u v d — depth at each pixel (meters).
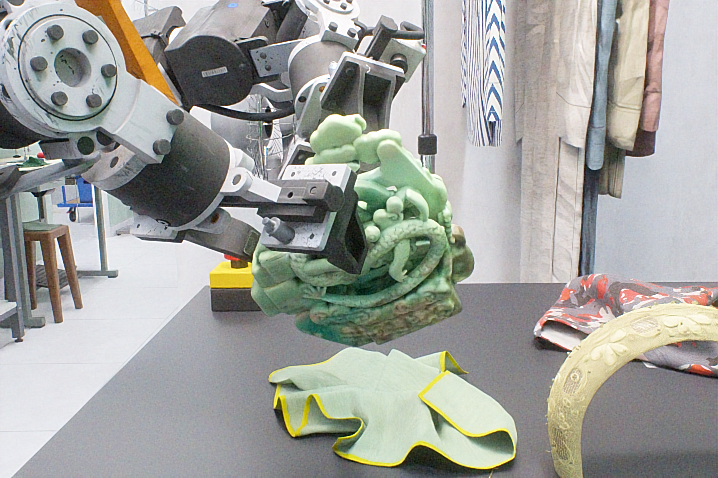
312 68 0.520
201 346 0.808
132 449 0.565
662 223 1.689
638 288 0.809
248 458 0.547
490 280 1.721
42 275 3.950
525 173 1.488
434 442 0.521
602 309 0.853
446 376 0.622
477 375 0.705
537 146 1.389
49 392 2.595
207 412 0.631
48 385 2.662
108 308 3.687
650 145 1.185
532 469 0.522
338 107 0.484
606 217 1.688
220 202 0.383
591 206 1.241
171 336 0.845
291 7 0.570
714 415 0.606
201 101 0.608
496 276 1.719
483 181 1.678
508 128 1.655
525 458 0.539
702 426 0.586
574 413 0.490
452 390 0.603
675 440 0.563
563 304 0.890
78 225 6.404
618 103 1.148
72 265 3.618
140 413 0.632
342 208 0.350
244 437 0.582
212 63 0.581
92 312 3.619
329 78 0.510
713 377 0.689
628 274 1.712
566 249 1.237
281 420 0.612
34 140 0.308
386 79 0.470
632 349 0.483
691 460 0.531
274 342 0.817
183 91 0.608
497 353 0.767
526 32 1.445
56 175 0.314
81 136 0.300
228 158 0.363
